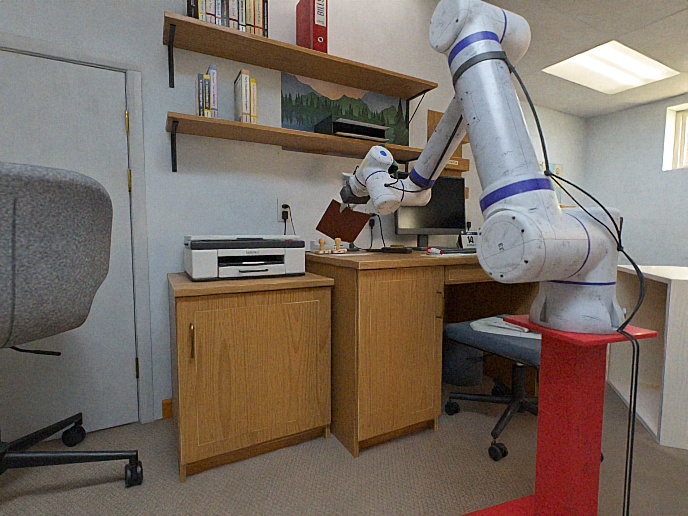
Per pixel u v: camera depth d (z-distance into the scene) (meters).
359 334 1.286
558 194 4.461
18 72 1.311
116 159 1.471
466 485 1.193
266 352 1.289
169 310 1.538
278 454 1.356
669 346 1.393
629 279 1.956
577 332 0.807
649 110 4.082
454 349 1.963
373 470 1.267
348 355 1.351
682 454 1.365
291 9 1.773
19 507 1.092
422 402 1.450
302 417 1.375
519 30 0.951
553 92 3.781
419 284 1.401
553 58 3.046
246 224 1.738
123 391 1.539
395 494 1.151
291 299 1.323
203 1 1.400
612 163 4.424
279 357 1.314
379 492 1.160
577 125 4.558
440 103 2.265
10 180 0.782
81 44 1.391
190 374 1.173
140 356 1.549
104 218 1.046
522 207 0.752
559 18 2.478
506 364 1.986
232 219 1.705
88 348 1.469
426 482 1.207
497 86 0.836
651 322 1.933
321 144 1.761
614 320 0.813
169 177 1.566
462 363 1.952
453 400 1.798
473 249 1.802
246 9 1.479
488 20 0.892
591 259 0.786
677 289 1.372
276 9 1.738
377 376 1.334
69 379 1.445
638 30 2.621
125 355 1.533
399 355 1.377
